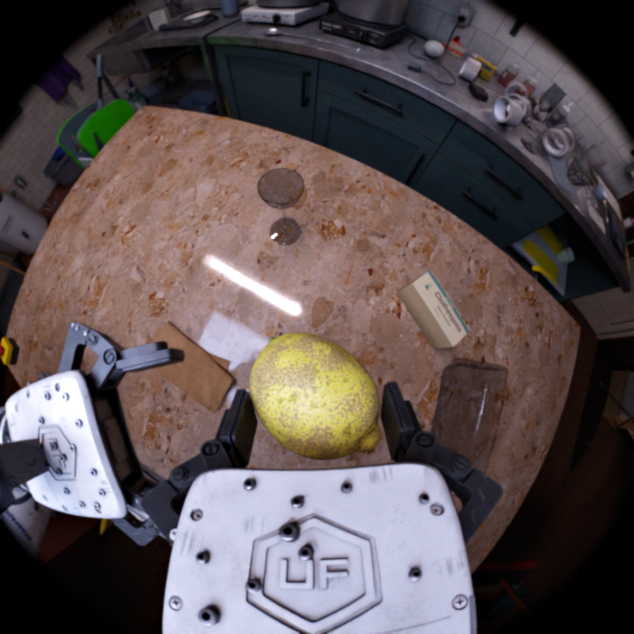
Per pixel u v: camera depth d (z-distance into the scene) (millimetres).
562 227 851
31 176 1001
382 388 514
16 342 460
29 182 1013
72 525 688
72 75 691
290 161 576
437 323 455
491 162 597
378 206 570
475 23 383
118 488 101
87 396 107
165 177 555
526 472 499
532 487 1203
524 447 509
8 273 1174
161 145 571
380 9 368
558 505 1178
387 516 64
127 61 660
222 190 555
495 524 473
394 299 540
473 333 541
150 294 512
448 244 568
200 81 1330
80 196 537
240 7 573
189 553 52
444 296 459
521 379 534
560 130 408
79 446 97
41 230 1166
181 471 99
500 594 1019
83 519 792
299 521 66
